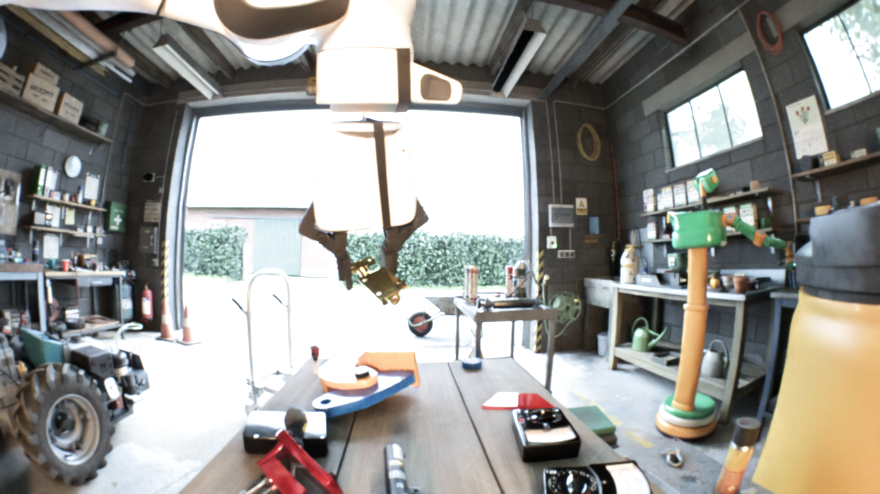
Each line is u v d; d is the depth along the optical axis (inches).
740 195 63.91
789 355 19.83
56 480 14.44
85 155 89.25
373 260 14.37
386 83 9.70
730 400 48.13
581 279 138.09
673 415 52.48
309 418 17.75
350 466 14.80
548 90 134.01
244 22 7.10
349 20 8.62
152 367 78.00
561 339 134.68
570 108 146.74
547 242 137.38
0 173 41.64
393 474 11.75
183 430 50.38
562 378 100.64
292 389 24.81
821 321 14.69
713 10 68.05
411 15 9.81
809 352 15.27
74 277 70.08
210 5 9.31
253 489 10.09
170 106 129.62
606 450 15.08
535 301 70.03
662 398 71.57
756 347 59.07
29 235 58.45
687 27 82.91
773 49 48.45
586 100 148.25
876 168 23.31
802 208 47.74
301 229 11.88
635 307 112.33
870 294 8.88
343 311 235.77
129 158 121.29
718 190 80.36
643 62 113.37
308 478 12.33
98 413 29.71
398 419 21.29
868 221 9.31
